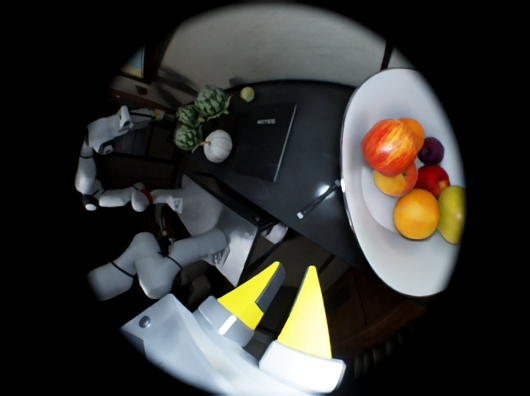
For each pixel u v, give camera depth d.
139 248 0.218
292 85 0.219
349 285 0.611
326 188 0.204
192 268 0.967
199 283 1.184
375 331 0.189
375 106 0.090
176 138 0.312
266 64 0.179
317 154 0.209
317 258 0.985
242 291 0.053
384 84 0.061
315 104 0.199
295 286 1.099
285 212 0.249
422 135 0.059
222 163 0.351
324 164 0.204
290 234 1.121
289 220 0.245
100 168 0.886
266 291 0.054
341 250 0.191
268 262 1.266
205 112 0.267
